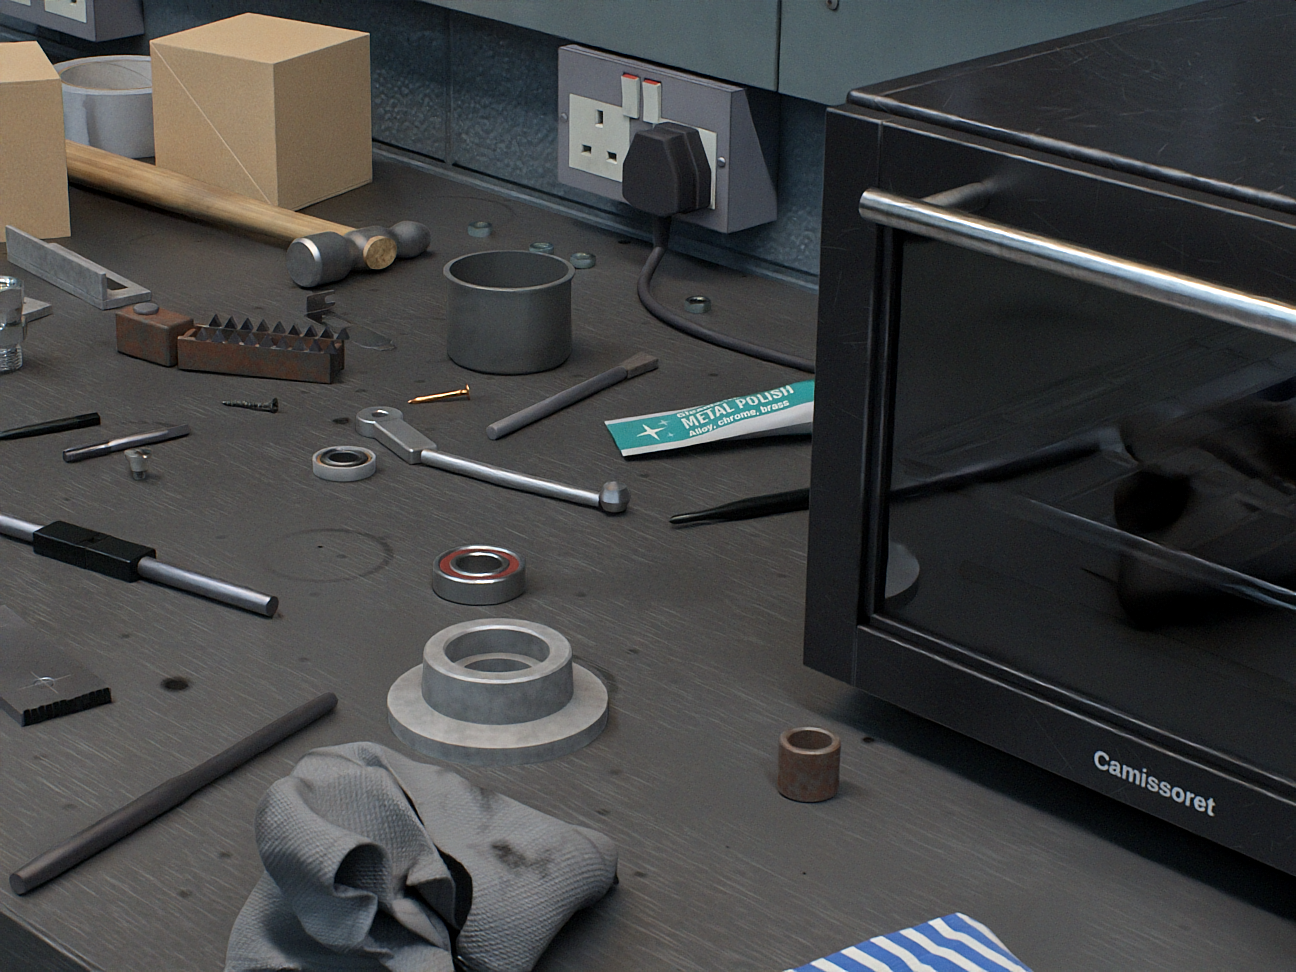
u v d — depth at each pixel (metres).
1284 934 1.017
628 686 1.193
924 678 1.116
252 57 1.781
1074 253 0.955
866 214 1.016
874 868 1.055
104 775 1.112
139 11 2.121
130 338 1.553
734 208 1.683
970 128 1.046
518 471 1.414
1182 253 0.976
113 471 1.405
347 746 1.012
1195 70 1.121
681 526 1.353
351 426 1.468
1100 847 1.073
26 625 1.224
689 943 1.004
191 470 1.408
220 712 1.164
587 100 1.741
